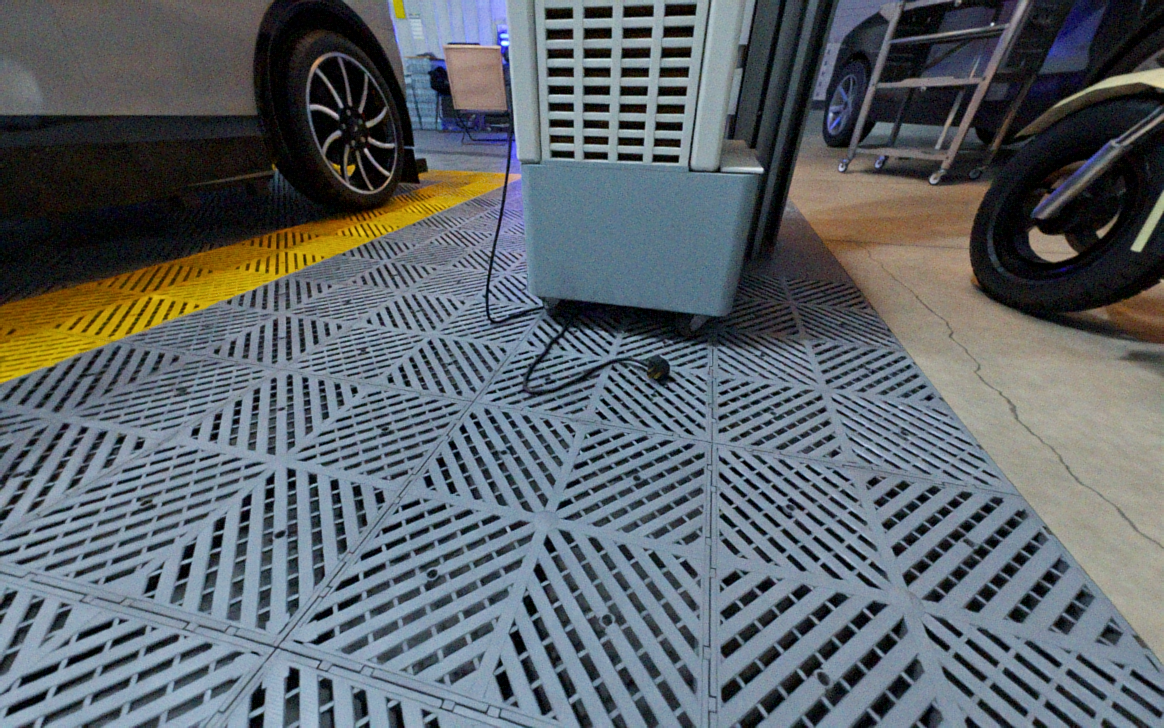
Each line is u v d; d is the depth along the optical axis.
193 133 1.258
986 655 0.436
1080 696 0.385
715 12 0.616
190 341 0.897
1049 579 0.506
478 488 0.571
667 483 0.580
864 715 0.391
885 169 3.188
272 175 1.524
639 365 0.835
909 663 0.400
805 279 1.241
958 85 2.645
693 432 0.669
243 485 0.572
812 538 0.544
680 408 0.726
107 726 0.362
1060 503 0.560
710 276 0.814
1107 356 0.877
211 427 0.671
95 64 1.056
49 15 0.971
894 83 2.668
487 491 0.566
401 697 0.373
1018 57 2.285
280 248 1.436
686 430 0.720
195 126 1.259
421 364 0.830
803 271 1.299
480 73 4.119
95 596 0.451
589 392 0.757
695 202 0.753
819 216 1.913
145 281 1.168
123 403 0.719
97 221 1.654
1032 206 1.062
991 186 1.118
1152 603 0.455
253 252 1.399
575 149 0.759
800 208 2.050
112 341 0.895
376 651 0.403
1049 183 1.024
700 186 0.737
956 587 0.462
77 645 0.413
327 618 0.428
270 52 1.409
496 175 2.795
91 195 1.098
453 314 1.019
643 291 0.864
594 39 0.683
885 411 0.756
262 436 0.653
